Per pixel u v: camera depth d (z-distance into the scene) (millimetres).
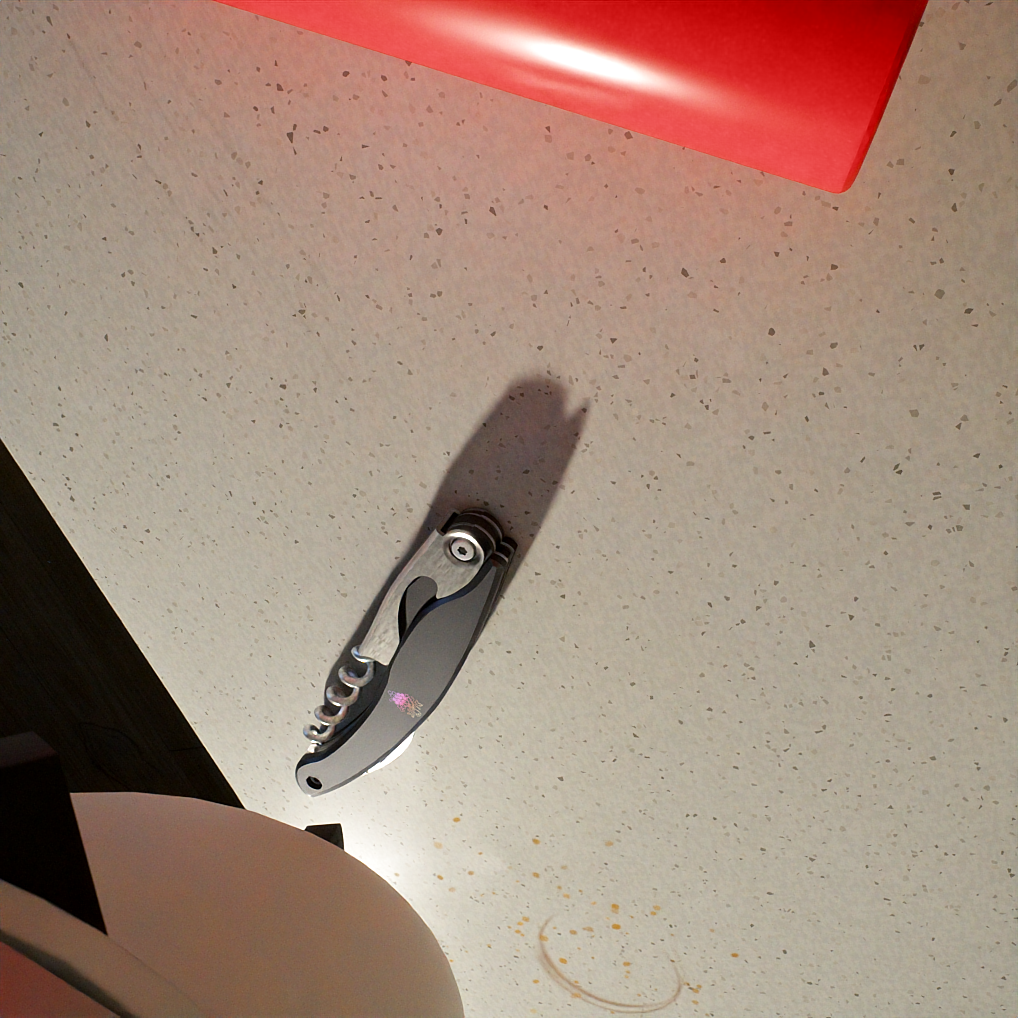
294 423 271
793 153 154
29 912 54
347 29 169
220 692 336
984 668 242
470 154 220
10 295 280
